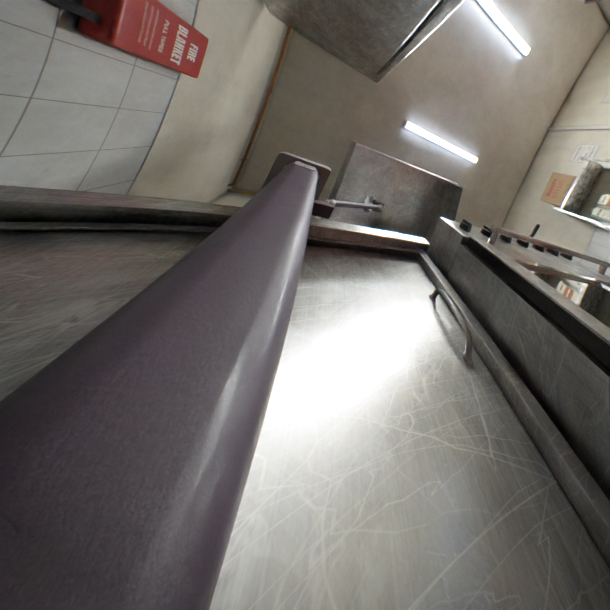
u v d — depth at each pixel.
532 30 2.833
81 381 0.090
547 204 3.144
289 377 0.256
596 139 2.959
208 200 1.450
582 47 3.324
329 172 0.565
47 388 0.090
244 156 1.655
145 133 0.772
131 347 0.098
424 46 2.228
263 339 0.113
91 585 0.068
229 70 1.074
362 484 0.220
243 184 1.809
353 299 0.385
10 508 0.073
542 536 0.258
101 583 0.068
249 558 0.184
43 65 0.530
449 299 0.441
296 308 0.329
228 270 0.139
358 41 1.053
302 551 0.191
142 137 0.769
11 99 0.517
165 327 0.105
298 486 0.207
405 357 0.327
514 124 3.149
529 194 3.407
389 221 2.062
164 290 0.122
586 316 0.367
